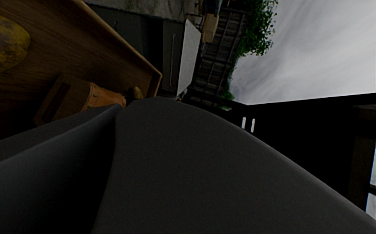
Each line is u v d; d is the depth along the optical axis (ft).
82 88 0.444
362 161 2.259
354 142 2.283
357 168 2.272
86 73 0.711
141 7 3.543
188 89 5.310
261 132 6.732
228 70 13.395
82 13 0.534
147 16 1.608
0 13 0.387
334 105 2.907
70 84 0.492
